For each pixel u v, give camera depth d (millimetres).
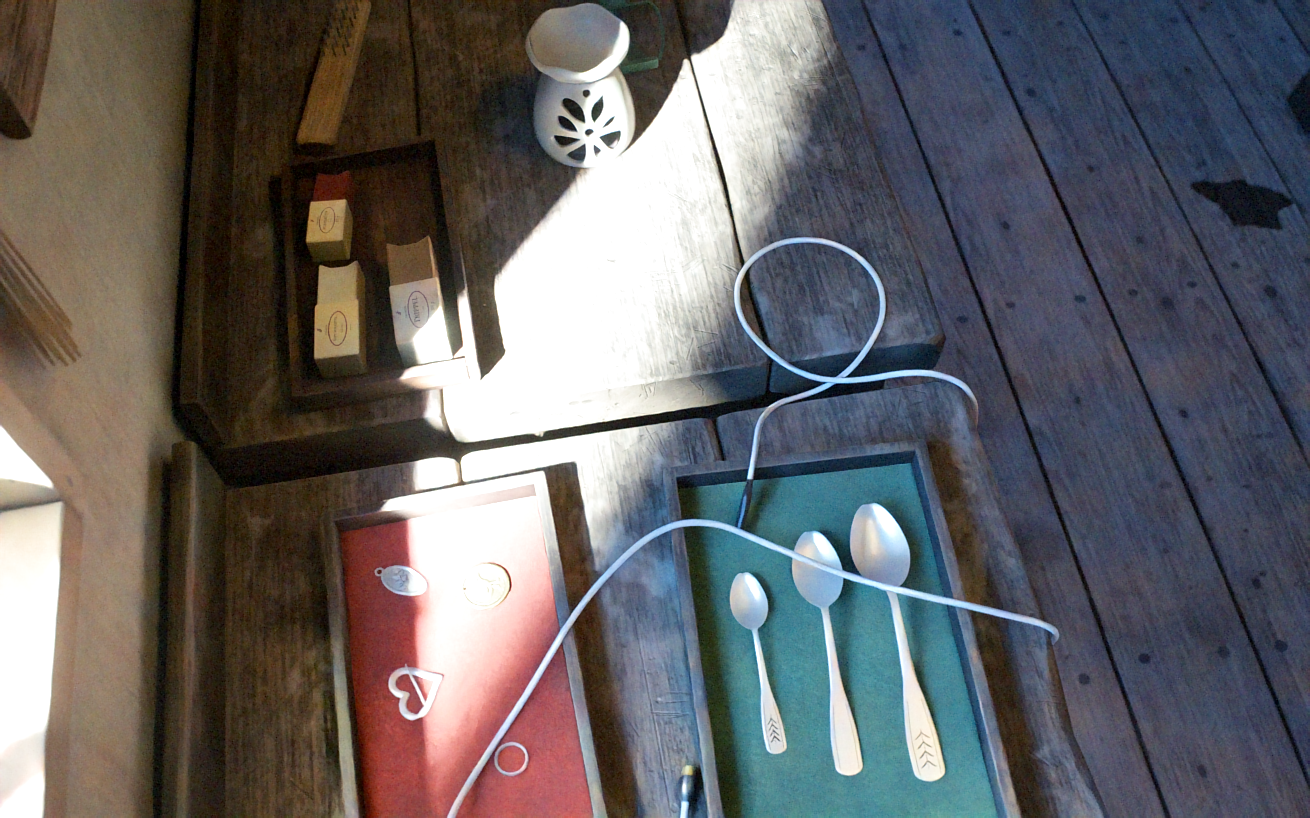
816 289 1038
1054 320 2054
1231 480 1889
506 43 1205
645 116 1148
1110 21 2428
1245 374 1988
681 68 1179
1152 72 2351
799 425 971
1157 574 1813
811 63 1178
